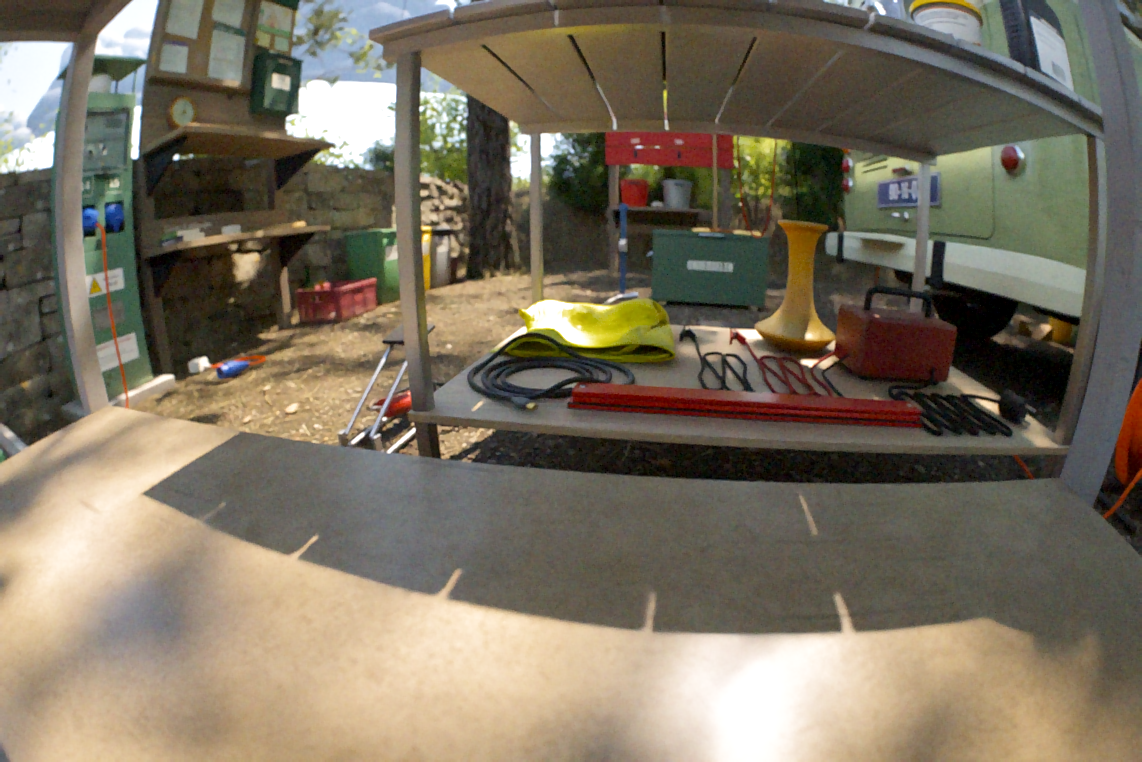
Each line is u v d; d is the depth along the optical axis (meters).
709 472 0.802
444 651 0.185
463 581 0.232
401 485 0.323
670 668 0.177
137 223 1.279
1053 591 0.160
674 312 2.300
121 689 0.114
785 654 0.176
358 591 0.217
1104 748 0.054
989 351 1.729
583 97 0.682
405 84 0.405
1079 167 0.527
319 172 2.392
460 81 0.568
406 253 0.466
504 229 3.851
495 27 0.372
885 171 1.481
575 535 0.273
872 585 0.209
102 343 0.969
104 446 0.341
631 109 0.754
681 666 0.177
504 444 0.919
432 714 0.152
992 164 0.813
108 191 0.887
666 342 0.728
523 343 0.783
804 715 0.143
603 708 0.158
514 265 4.011
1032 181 0.669
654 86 0.608
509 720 0.152
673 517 0.288
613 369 0.677
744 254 2.319
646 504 0.303
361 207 2.900
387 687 0.162
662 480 0.333
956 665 0.144
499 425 0.505
